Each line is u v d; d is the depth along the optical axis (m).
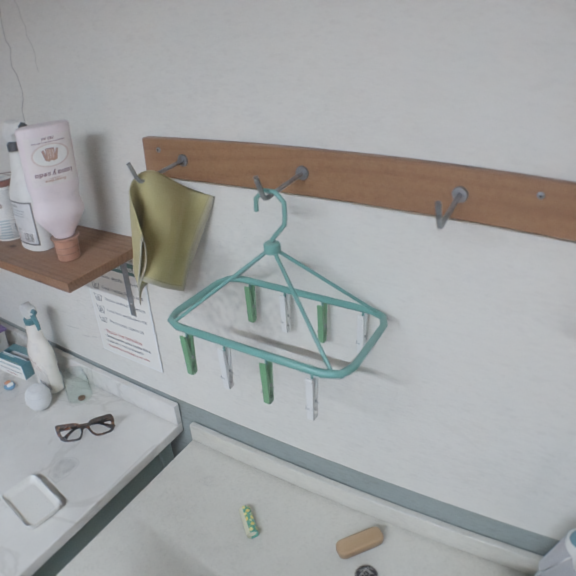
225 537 0.946
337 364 0.870
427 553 0.891
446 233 0.665
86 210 1.050
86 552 0.910
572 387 0.659
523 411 0.717
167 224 0.773
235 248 0.874
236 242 0.867
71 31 0.850
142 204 0.769
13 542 0.890
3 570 0.834
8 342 1.538
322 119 0.685
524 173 0.577
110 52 0.825
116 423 1.203
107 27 0.804
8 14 0.918
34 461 1.086
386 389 0.838
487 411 0.751
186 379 1.124
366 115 0.650
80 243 0.982
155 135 0.855
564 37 0.487
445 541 0.899
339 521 0.972
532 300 0.640
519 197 0.574
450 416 0.793
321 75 0.656
